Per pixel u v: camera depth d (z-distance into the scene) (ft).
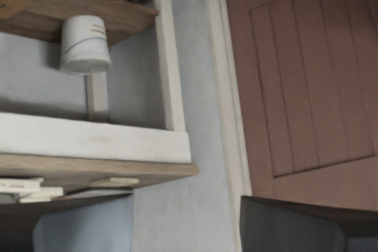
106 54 7.629
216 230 7.457
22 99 7.976
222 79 7.757
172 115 7.534
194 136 7.874
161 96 8.375
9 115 5.699
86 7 7.363
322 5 7.184
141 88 8.676
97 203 0.399
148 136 7.090
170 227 8.000
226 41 7.980
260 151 7.555
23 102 7.978
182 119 7.649
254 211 0.467
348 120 6.794
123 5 7.454
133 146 6.866
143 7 7.703
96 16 7.683
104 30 7.770
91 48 7.438
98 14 7.629
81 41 7.414
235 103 7.776
